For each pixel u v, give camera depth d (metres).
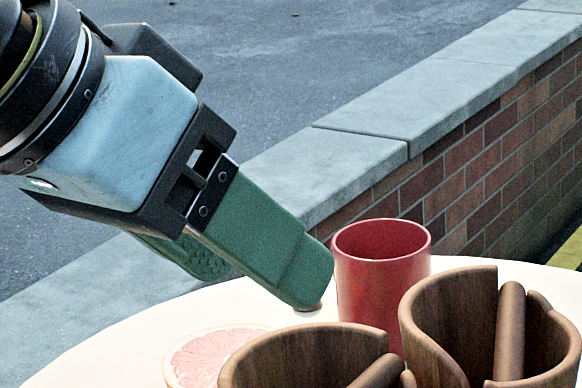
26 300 1.789
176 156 0.374
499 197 2.893
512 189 2.962
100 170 0.354
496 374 0.684
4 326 1.711
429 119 2.445
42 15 0.376
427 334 0.748
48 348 1.635
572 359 0.681
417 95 2.614
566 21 3.169
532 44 2.966
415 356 0.688
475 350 0.774
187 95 0.374
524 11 3.318
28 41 0.362
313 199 2.081
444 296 0.754
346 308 0.866
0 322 1.724
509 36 3.061
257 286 1.015
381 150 2.294
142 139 0.363
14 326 1.708
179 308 0.988
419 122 2.432
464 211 2.716
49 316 1.730
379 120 2.467
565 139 3.258
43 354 1.619
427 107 2.524
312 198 2.086
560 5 3.347
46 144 0.364
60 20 0.358
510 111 2.857
